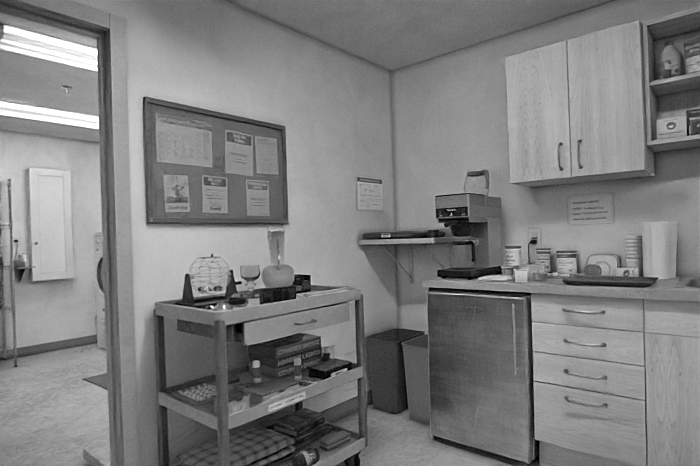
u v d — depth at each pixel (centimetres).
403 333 328.8
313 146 275.3
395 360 290.3
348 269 297.3
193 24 215.9
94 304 530.9
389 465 227.6
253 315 171.9
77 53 271.1
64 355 475.7
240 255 233.5
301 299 190.7
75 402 331.9
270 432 214.9
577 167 226.3
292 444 216.6
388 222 332.2
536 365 216.8
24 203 480.4
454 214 246.9
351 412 295.8
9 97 365.9
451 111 306.8
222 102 227.3
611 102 215.7
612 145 215.9
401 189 334.9
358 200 306.0
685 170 223.3
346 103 299.5
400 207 335.9
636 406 189.8
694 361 176.5
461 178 303.1
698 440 176.0
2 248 462.6
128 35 192.4
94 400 335.2
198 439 213.1
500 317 223.8
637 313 188.9
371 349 301.0
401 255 336.3
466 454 236.3
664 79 207.6
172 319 204.8
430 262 320.2
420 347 275.5
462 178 302.6
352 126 303.6
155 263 199.4
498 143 285.8
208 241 219.6
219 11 227.0
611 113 215.9
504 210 284.3
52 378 393.8
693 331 176.5
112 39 186.3
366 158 314.3
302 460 195.1
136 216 193.5
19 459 244.3
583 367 203.1
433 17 255.0
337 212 290.4
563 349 208.5
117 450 188.9
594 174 221.4
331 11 244.7
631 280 211.0
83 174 525.0
